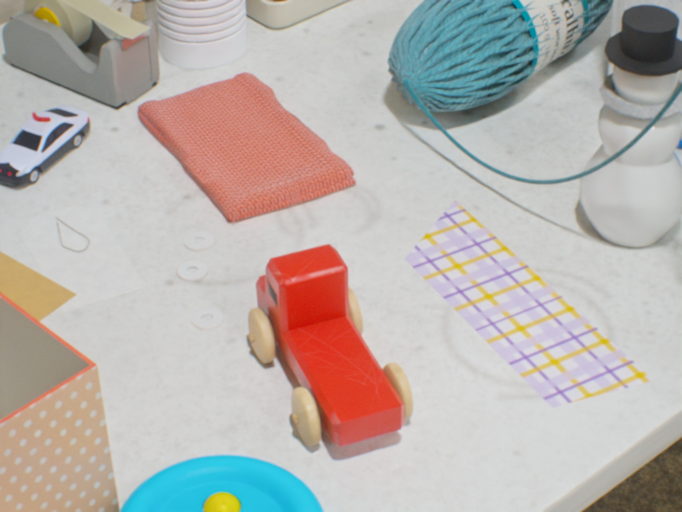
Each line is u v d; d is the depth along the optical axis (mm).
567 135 1049
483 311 910
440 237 964
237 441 830
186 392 860
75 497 758
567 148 1038
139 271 942
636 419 838
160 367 876
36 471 729
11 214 989
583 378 864
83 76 1082
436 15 1027
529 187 1004
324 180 998
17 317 766
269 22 1156
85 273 941
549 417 841
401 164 1025
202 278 936
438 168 1021
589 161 951
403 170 1020
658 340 888
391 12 1180
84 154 1040
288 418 843
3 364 805
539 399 852
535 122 1062
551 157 1030
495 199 994
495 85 1042
